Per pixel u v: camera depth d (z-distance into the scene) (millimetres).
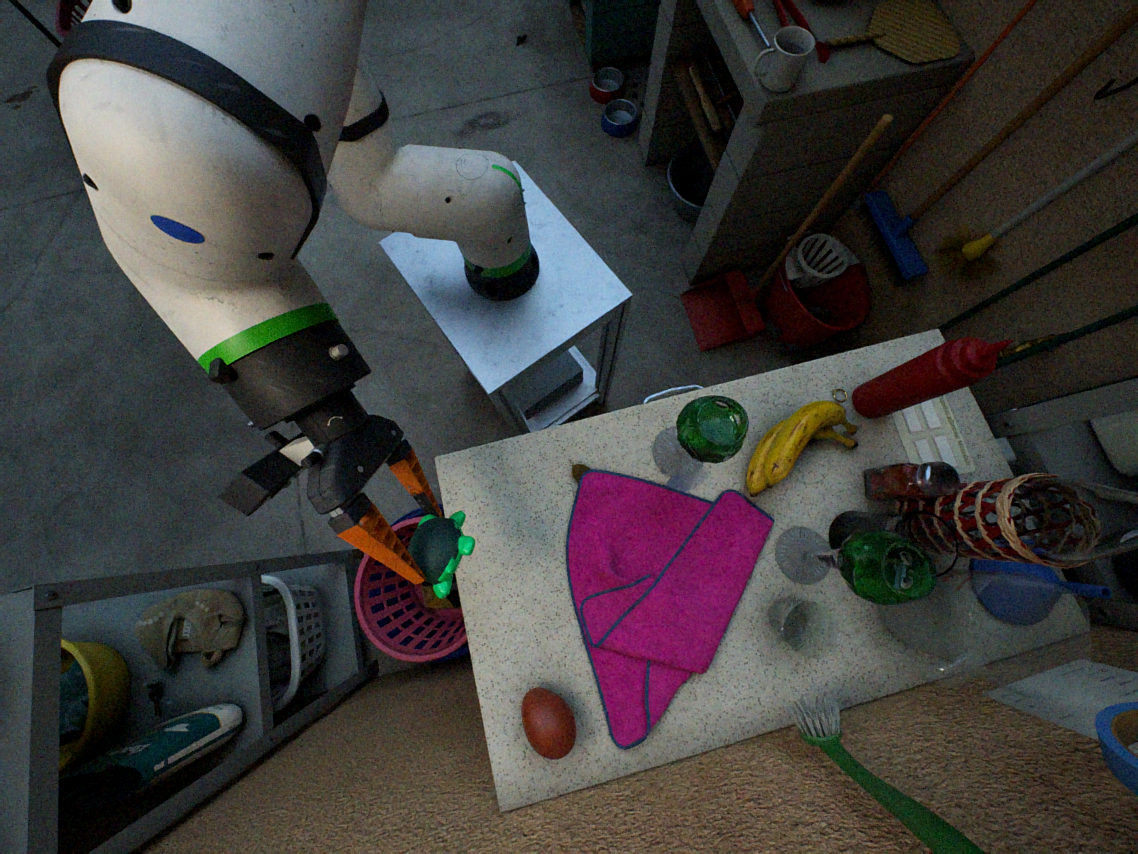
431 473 1490
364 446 355
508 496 578
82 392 1580
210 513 1464
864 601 540
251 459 1510
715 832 383
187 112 170
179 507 1470
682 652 508
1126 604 503
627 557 554
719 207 1281
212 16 178
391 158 608
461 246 709
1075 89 803
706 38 1345
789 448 516
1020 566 514
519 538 564
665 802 439
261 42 190
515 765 500
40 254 1732
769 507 570
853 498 572
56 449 1527
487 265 733
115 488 1489
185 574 775
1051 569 508
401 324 1633
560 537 564
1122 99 746
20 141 1882
